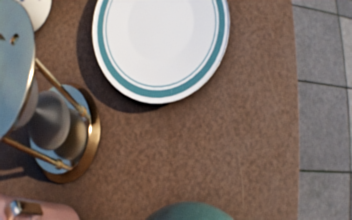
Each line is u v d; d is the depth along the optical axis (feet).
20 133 1.200
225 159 1.126
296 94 1.166
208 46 1.196
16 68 0.625
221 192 1.099
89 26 1.293
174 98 1.140
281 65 1.198
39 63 0.769
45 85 1.242
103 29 1.238
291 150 1.116
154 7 1.273
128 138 1.167
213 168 1.121
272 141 1.129
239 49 1.223
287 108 1.155
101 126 1.184
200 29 1.229
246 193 1.092
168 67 1.199
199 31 1.228
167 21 1.253
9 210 0.556
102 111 1.198
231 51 1.223
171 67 1.198
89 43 1.273
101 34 1.231
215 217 0.710
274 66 1.198
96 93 1.217
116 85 1.166
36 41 1.299
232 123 1.156
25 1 1.120
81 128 1.122
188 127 1.162
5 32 0.652
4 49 0.667
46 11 1.293
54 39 1.292
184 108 1.180
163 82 1.173
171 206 0.768
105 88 1.219
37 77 1.255
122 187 1.125
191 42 1.223
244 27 1.246
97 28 1.235
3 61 0.659
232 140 1.141
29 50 0.633
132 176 1.132
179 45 1.224
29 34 0.643
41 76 1.254
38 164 1.108
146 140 1.161
